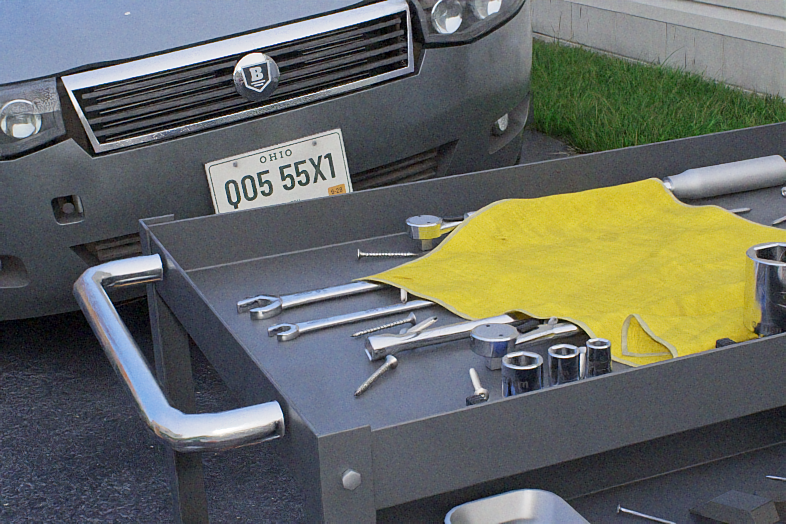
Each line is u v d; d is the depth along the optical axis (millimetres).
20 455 2518
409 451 698
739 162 1205
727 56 5211
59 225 2681
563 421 732
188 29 2718
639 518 1265
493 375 851
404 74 2851
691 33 5410
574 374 785
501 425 716
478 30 2957
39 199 2652
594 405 737
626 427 751
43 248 2707
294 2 2799
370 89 2815
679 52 5513
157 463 2458
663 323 868
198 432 715
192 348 2987
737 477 1331
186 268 1077
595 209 1139
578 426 737
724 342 833
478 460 717
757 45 5024
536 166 1180
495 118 3054
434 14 2915
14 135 2638
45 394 2785
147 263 988
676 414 763
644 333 883
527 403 719
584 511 1283
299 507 2274
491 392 827
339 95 2808
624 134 4397
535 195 1188
